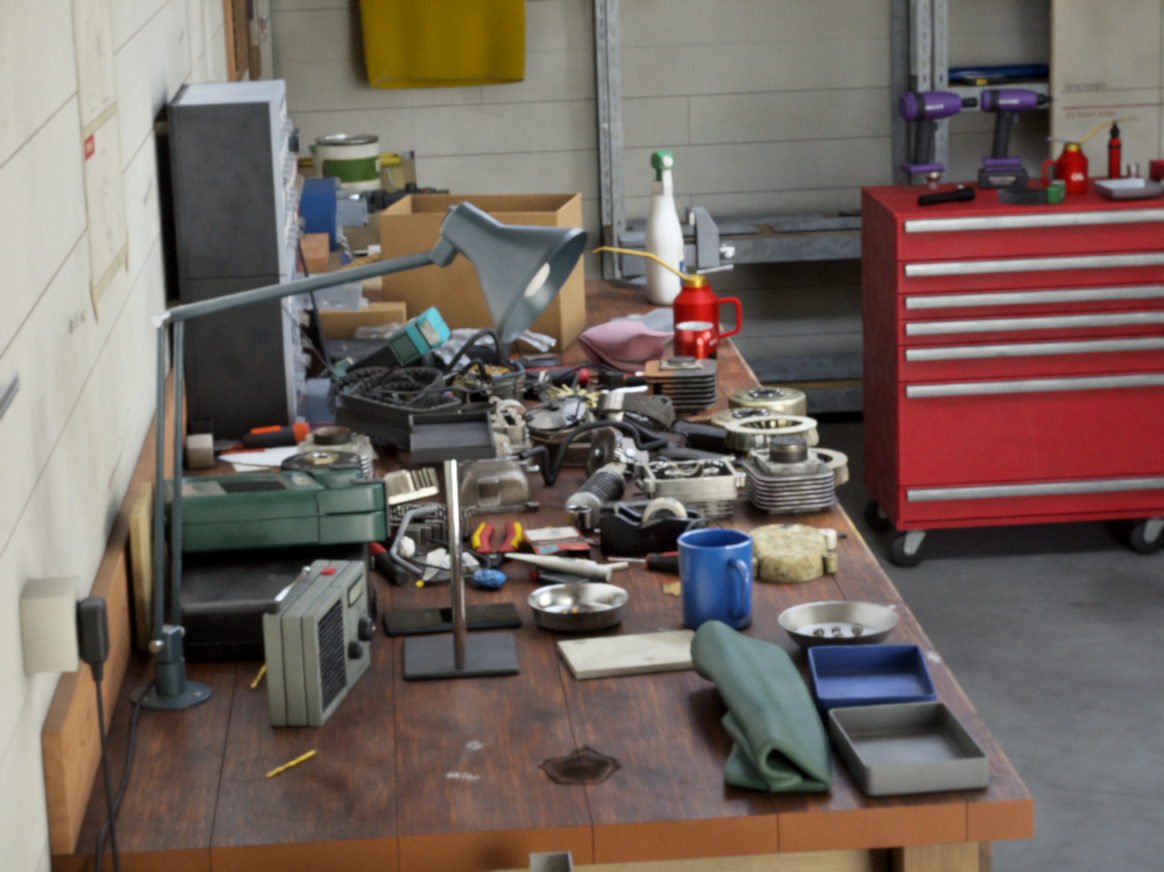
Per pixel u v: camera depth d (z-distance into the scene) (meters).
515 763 2.615
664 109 8.035
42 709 2.422
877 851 2.566
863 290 6.700
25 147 2.498
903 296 6.263
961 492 6.348
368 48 7.774
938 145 7.716
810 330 8.216
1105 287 6.285
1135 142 7.727
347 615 2.831
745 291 8.175
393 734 2.708
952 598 6.204
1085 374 6.336
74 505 2.729
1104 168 7.737
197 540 3.087
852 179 8.122
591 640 2.955
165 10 4.183
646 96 8.023
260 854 2.437
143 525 3.018
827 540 3.302
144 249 3.628
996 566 6.443
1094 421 6.362
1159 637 5.872
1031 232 6.251
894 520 6.431
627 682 2.841
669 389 3.948
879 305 6.488
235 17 5.730
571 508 3.408
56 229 2.697
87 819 2.510
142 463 3.365
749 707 2.599
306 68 7.935
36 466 2.461
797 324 8.209
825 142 8.091
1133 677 5.619
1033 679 5.629
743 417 3.850
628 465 3.658
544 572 3.216
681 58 8.006
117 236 3.272
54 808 2.414
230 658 2.957
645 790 2.533
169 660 2.821
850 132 8.090
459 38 7.808
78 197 2.900
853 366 7.967
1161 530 6.486
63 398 2.682
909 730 2.656
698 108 8.042
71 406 2.743
